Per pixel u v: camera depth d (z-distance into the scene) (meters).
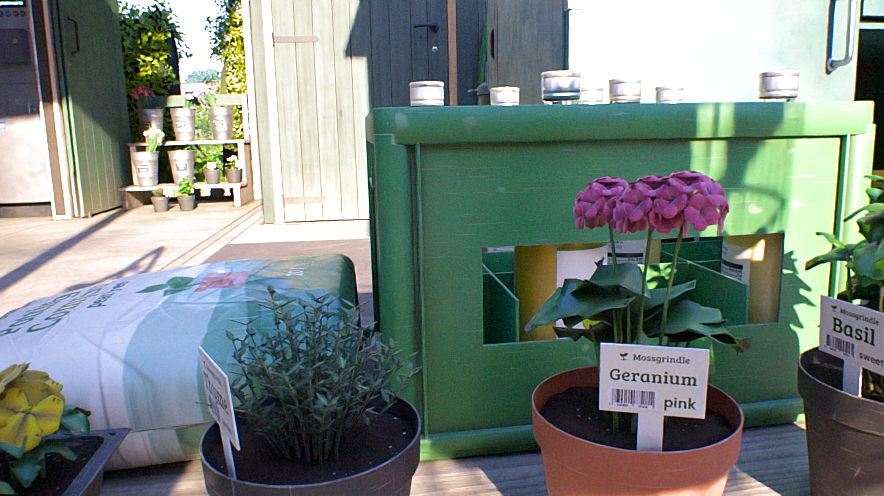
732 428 0.355
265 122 3.400
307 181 3.475
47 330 0.489
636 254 0.596
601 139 0.457
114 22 4.440
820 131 0.482
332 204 3.511
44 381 0.379
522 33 1.331
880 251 0.343
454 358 0.475
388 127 0.435
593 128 0.454
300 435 0.333
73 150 3.842
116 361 0.450
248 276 0.579
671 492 0.310
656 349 0.299
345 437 0.348
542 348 0.484
